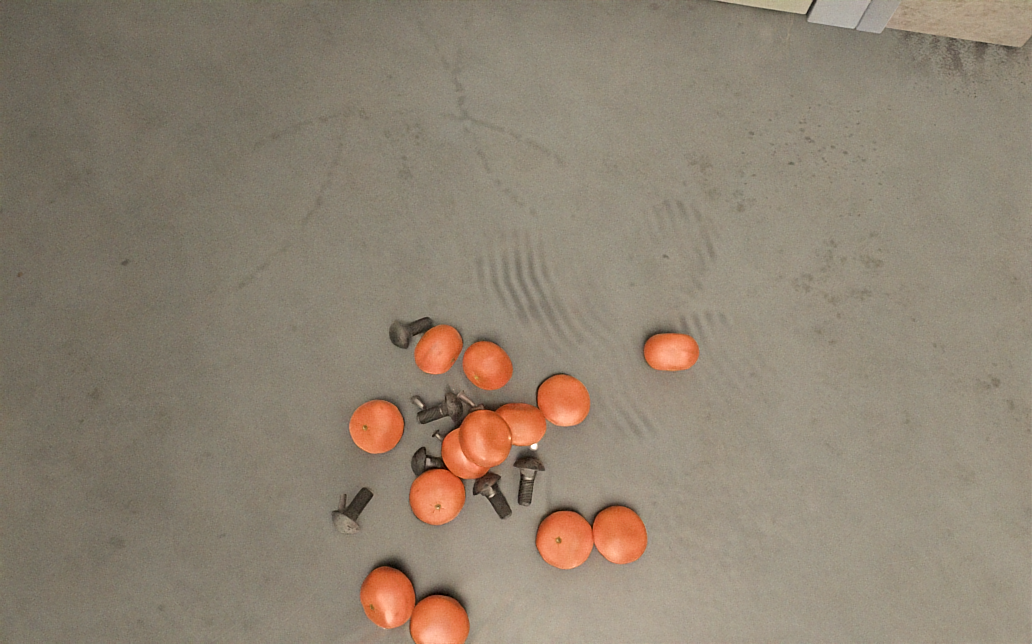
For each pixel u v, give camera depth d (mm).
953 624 760
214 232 884
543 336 849
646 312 859
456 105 941
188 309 855
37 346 840
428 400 825
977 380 838
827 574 773
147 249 877
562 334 850
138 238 881
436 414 801
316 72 954
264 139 923
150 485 795
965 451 814
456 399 799
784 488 799
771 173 916
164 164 911
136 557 772
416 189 905
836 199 905
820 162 921
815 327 855
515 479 799
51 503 788
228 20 976
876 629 758
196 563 771
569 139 928
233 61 957
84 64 953
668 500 794
